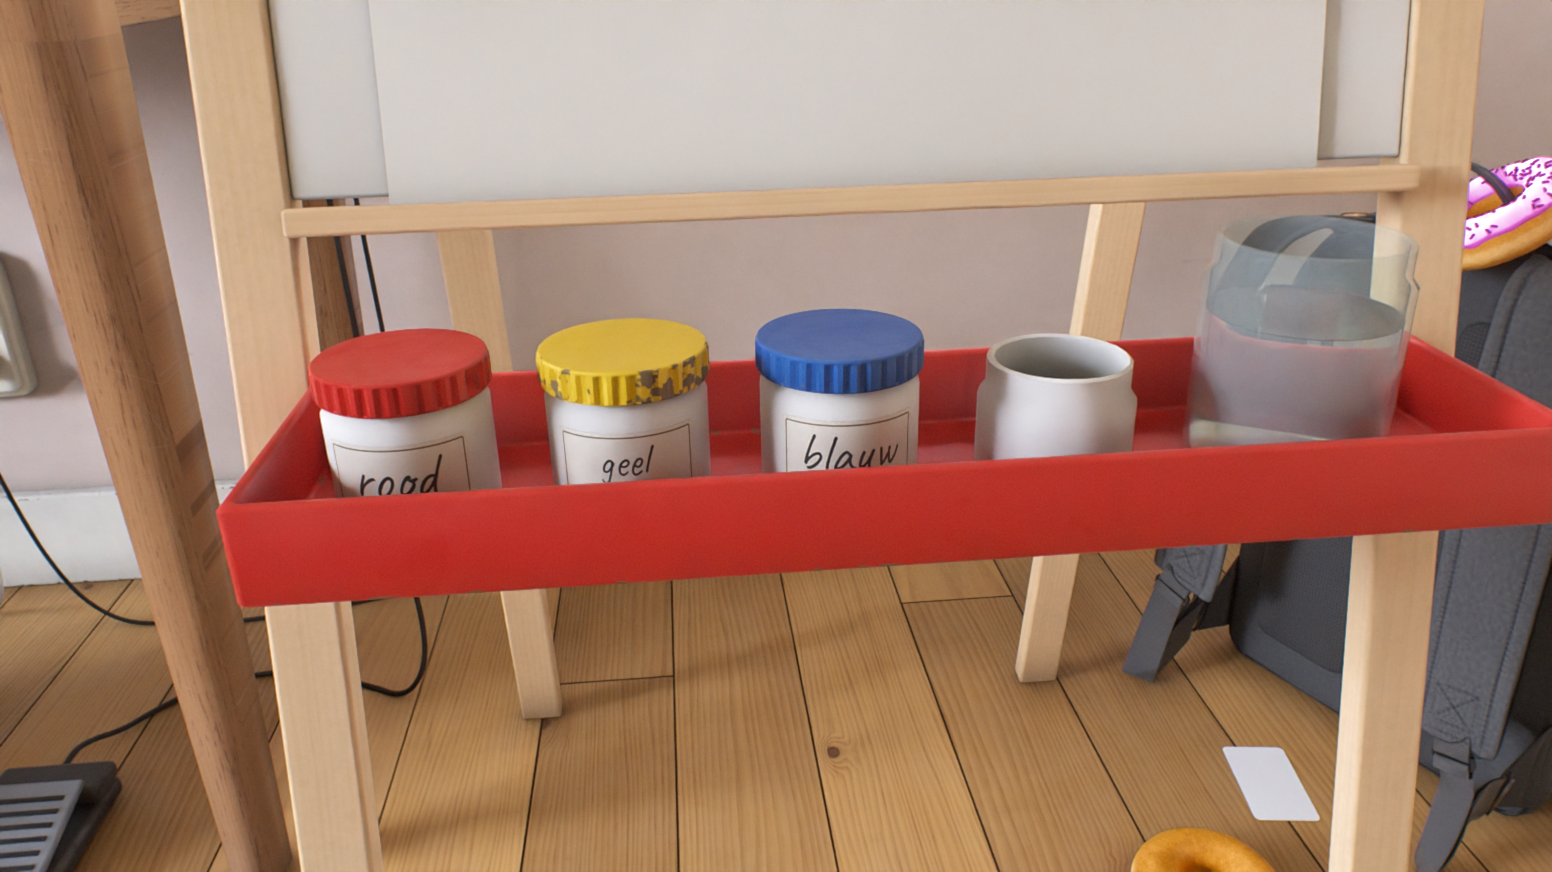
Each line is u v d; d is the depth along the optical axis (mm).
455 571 415
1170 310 1307
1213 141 532
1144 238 1271
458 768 998
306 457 482
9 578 1288
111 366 701
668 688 1097
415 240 1200
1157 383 543
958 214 1241
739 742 1022
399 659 1149
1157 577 1060
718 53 506
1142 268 1285
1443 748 838
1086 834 910
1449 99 538
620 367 428
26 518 1262
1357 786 612
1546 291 753
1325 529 442
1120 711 1050
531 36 498
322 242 1099
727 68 507
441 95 500
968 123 521
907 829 920
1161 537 436
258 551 405
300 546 406
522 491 407
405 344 457
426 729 1048
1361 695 602
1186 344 537
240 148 498
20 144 645
